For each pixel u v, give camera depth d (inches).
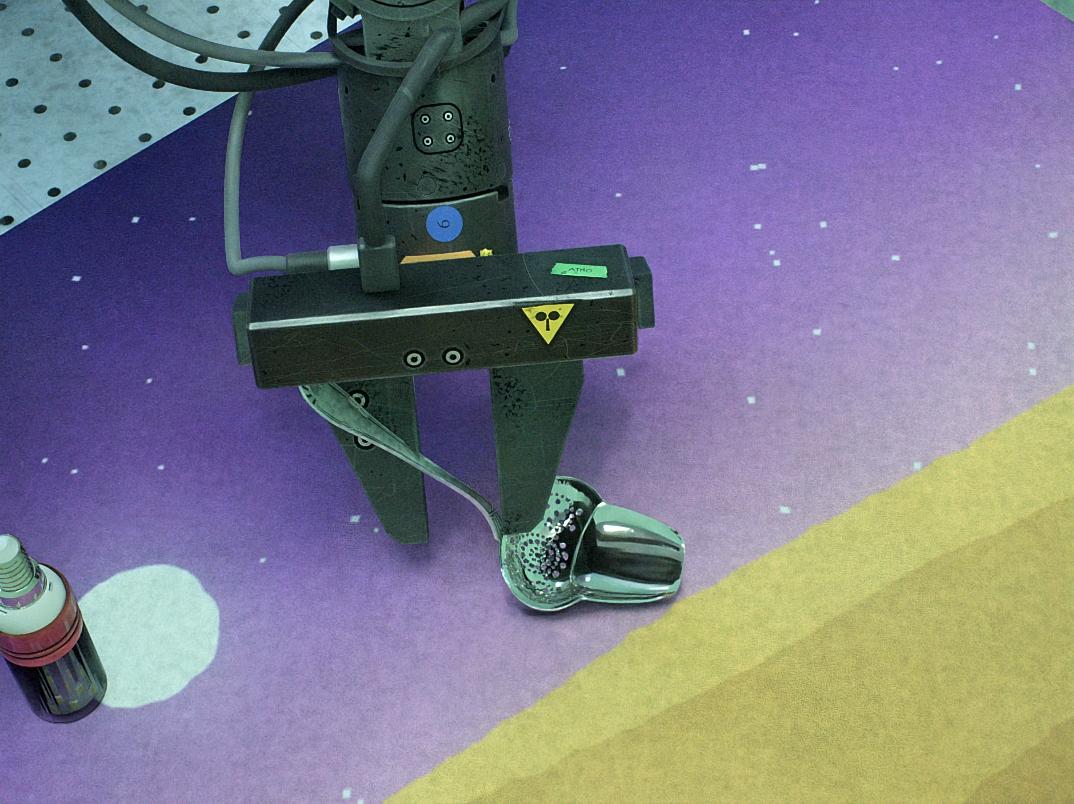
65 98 35.61
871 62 35.17
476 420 30.47
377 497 27.52
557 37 35.91
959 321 31.22
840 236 32.56
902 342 30.98
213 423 30.58
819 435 29.93
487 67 25.39
